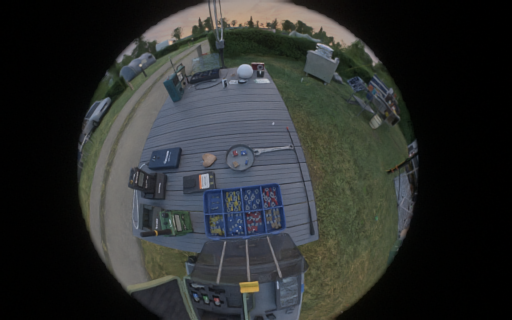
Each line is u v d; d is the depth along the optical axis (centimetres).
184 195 31.8
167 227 19.2
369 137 132.9
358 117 155.5
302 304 53.2
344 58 169.8
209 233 27.1
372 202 92.2
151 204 30.2
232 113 43.9
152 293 10.5
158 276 64.0
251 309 22.1
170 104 49.7
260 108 45.0
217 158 36.3
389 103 96.6
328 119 142.6
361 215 88.6
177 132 41.1
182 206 30.6
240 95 49.0
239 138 39.1
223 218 26.7
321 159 116.2
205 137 39.8
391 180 100.7
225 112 44.2
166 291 15.4
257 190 31.9
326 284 61.5
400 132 188.1
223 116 43.3
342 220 89.5
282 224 28.1
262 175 34.3
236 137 39.3
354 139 130.7
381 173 108.2
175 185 32.9
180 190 32.6
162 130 42.2
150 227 26.0
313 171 111.0
